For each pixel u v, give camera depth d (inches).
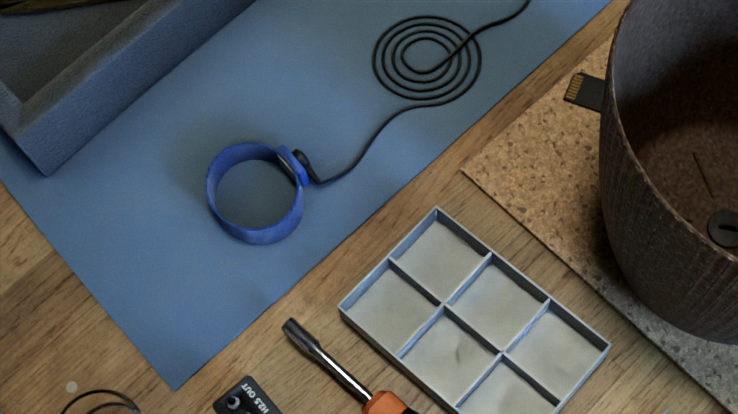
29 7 22.34
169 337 19.62
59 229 21.09
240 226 19.82
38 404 19.23
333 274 20.04
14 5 22.42
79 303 20.26
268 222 20.68
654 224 14.08
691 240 13.30
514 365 18.28
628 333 18.81
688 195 19.64
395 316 19.39
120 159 21.82
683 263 14.13
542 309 18.65
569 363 18.56
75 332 19.94
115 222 21.04
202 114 22.19
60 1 22.30
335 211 20.65
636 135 19.56
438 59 22.30
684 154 20.11
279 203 20.87
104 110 21.81
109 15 22.34
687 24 17.49
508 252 19.90
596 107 21.07
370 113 21.76
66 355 19.71
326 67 22.48
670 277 15.07
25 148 20.44
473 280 19.54
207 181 20.41
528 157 20.74
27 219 21.39
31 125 20.18
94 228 21.02
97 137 22.18
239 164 21.44
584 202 20.10
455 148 21.20
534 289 18.95
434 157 21.06
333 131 21.62
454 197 20.63
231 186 21.19
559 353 18.68
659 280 15.63
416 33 22.68
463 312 19.29
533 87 21.78
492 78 21.91
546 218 20.01
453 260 19.85
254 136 21.76
